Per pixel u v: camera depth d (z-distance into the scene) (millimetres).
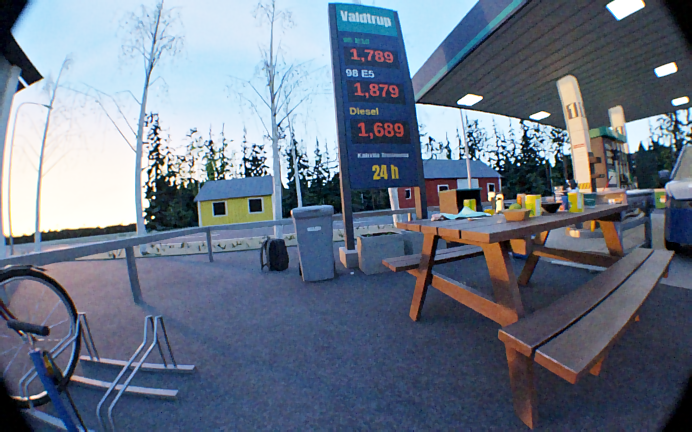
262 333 1387
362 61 3193
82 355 800
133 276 1789
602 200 1386
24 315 950
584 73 2615
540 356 395
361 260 2798
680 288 690
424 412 677
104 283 2321
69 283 2128
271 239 3143
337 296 2026
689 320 432
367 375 945
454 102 4519
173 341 1192
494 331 1125
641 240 1903
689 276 723
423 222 1132
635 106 3163
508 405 602
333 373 977
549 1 1457
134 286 1789
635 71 1998
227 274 2981
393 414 692
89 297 1740
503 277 686
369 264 2610
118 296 1895
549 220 684
